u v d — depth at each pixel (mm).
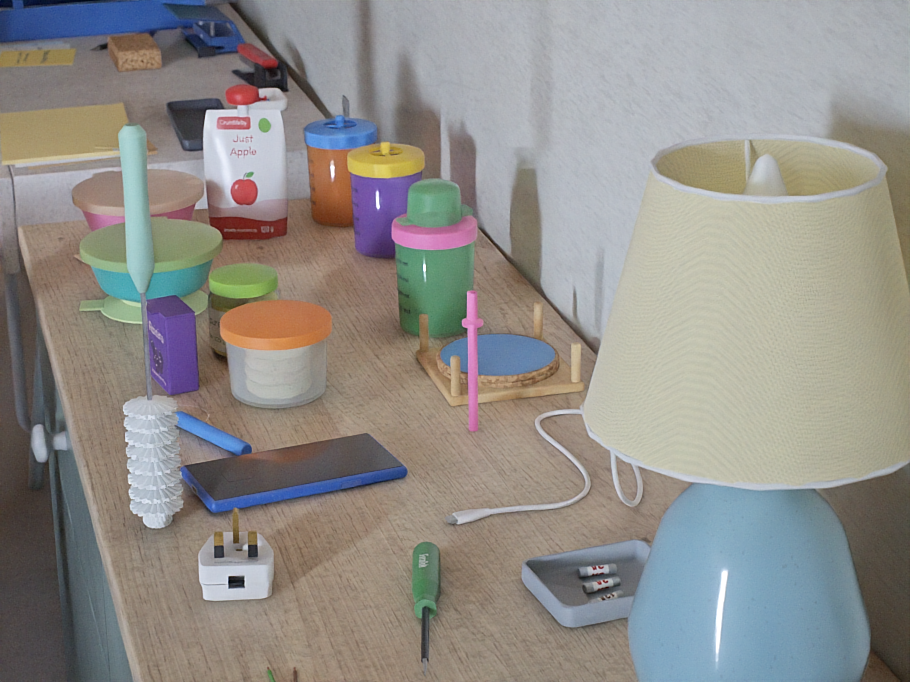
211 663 1333
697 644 1170
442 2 2203
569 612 1353
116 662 1616
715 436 1095
